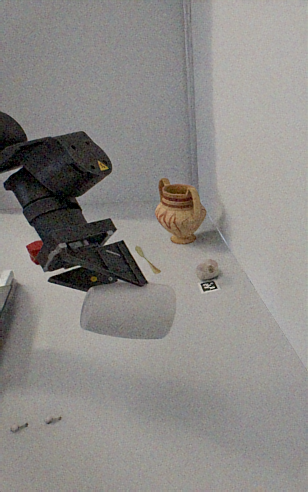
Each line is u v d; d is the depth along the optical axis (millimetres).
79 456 406
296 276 567
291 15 450
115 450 419
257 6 542
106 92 956
